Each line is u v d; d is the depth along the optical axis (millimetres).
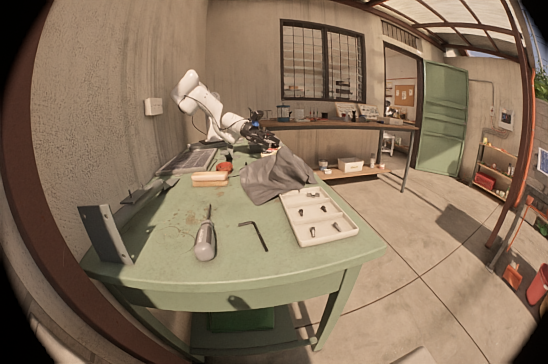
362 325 672
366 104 2126
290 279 253
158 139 699
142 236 301
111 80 319
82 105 220
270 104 1977
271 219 384
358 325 677
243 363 511
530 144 732
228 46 1624
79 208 174
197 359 437
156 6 428
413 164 2870
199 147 1012
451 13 929
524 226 734
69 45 105
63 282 83
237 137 868
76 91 186
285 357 552
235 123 766
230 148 909
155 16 457
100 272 182
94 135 284
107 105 325
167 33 630
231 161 789
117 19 237
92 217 185
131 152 478
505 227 930
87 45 167
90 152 272
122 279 193
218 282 228
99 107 290
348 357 516
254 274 246
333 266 264
